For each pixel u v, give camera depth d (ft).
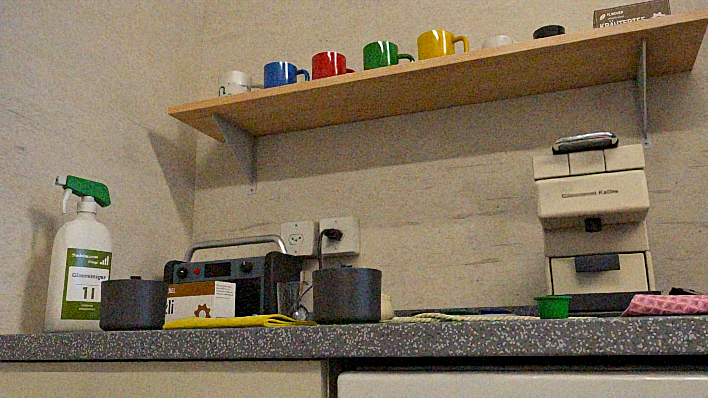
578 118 4.190
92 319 3.420
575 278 3.001
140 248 4.529
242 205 5.028
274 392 2.512
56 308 3.330
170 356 2.652
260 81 5.237
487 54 3.763
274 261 4.140
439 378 2.283
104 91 4.340
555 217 2.873
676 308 1.992
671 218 3.844
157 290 3.034
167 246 4.823
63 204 3.500
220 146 5.240
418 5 4.838
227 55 5.431
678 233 3.811
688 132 3.917
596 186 2.822
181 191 5.063
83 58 4.183
